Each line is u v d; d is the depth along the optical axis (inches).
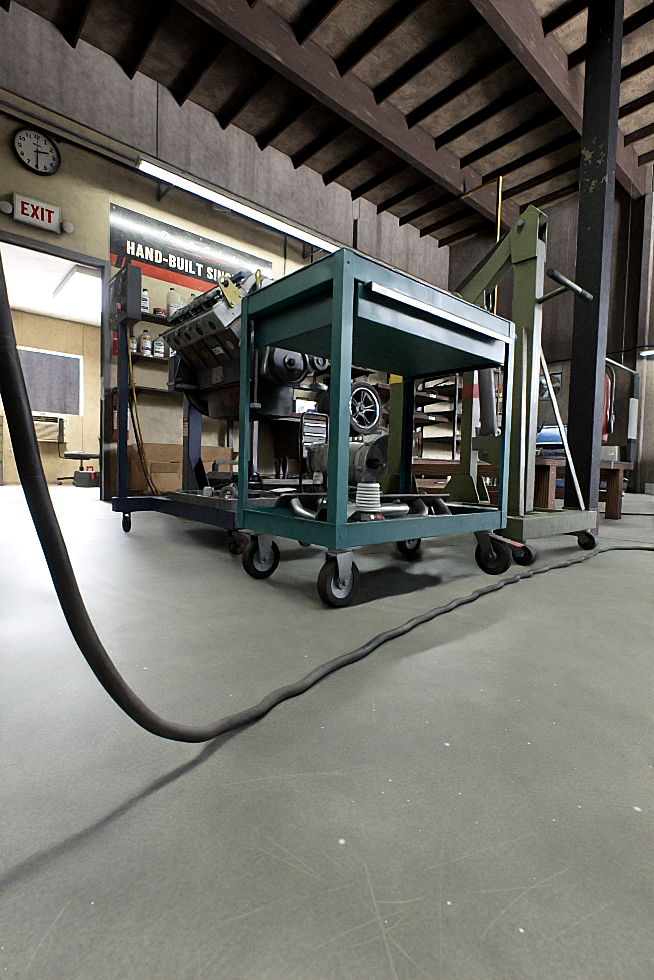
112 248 160.84
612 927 14.22
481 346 57.84
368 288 44.62
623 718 26.49
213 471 128.31
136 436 95.76
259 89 295.12
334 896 15.00
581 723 25.83
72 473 280.09
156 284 171.27
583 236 103.28
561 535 104.62
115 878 15.44
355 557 72.22
